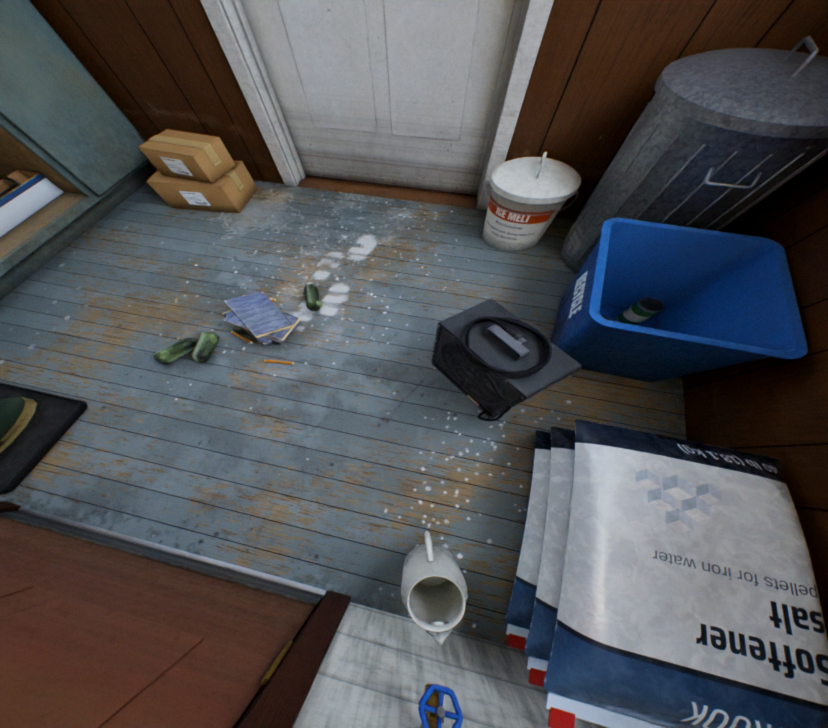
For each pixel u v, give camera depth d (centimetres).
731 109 56.8
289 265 115.1
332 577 69.3
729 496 49.5
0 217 105.7
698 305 86.6
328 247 119.4
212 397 90.3
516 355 62.3
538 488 70.8
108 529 74.4
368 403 88.8
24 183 108.4
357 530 73.6
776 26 67.6
